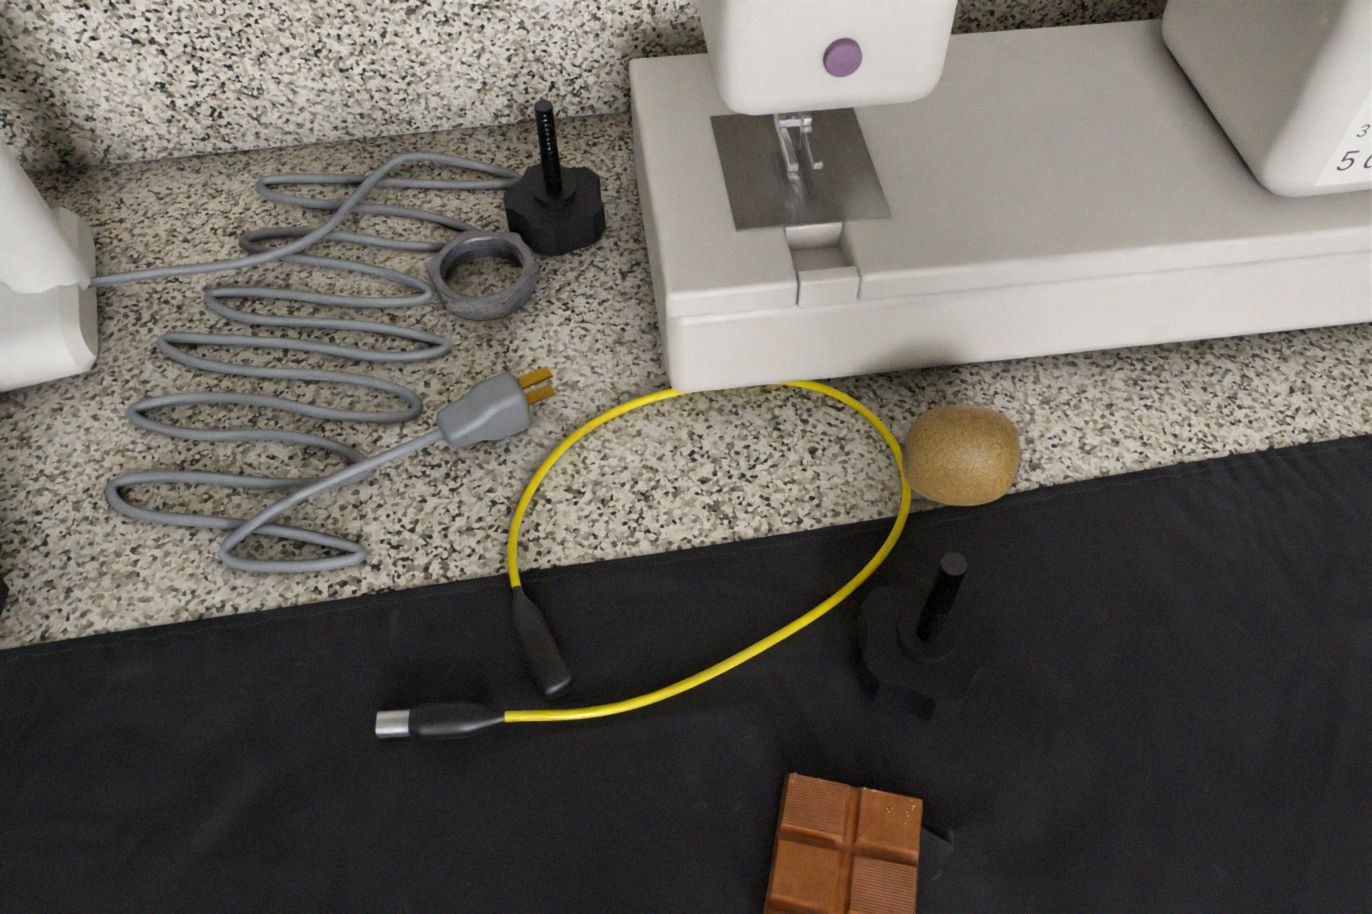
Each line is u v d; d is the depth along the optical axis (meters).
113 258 0.557
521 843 0.382
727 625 0.434
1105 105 0.520
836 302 0.458
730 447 0.488
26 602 0.438
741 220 0.467
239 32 0.552
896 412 0.501
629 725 0.408
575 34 0.587
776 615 0.437
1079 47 0.549
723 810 0.390
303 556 0.452
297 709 0.411
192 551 0.453
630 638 0.430
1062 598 0.443
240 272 0.552
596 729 0.407
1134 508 0.470
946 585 0.368
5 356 0.482
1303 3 0.432
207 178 0.595
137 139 0.590
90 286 0.522
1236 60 0.479
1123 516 0.467
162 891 0.371
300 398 0.503
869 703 0.415
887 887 0.367
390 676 0.419
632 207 0.584
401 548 0.455
